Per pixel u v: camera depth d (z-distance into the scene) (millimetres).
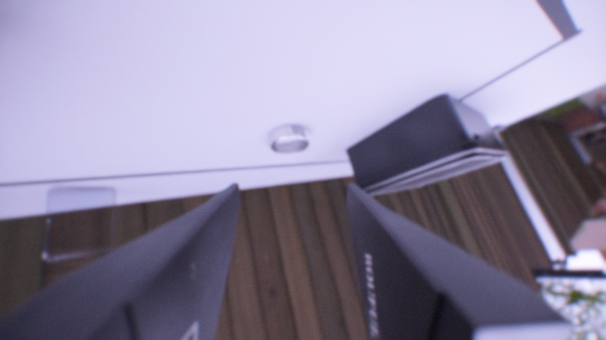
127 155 257
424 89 294
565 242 2185
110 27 123
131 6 116
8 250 470
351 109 294
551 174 2878
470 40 219
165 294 52
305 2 138
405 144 356
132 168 292
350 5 148
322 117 294
